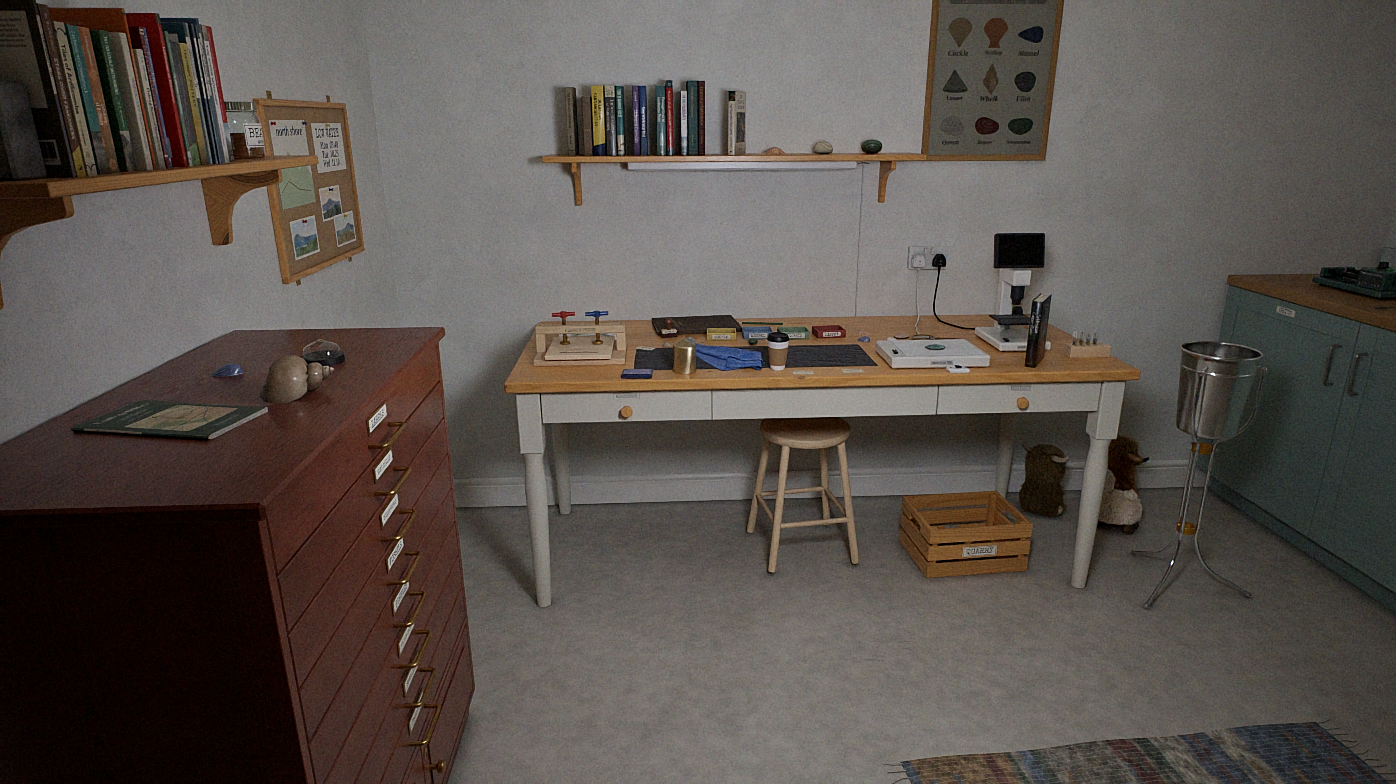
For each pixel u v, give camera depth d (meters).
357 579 1.352
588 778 1.964
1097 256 3.193
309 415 1.311
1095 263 3.201
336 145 2.500
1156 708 2.191
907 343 2.638
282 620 1.084
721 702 2.220
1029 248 2.700
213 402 1.374
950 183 3.075
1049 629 2.533
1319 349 2.803
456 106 2.894
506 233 3.037
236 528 1.026
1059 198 3.115
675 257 3.100
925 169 3.054
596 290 3.121
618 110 2.761
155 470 1.105
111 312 1.476
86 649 1.065
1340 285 2.901
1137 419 3.415
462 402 3.225
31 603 1.041
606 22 2.839
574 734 2.105
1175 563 2.908
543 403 2.446
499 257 3.062
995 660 2.389
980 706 2.201
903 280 3.178
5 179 1.056
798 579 2.814
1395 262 3.174
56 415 1.337
